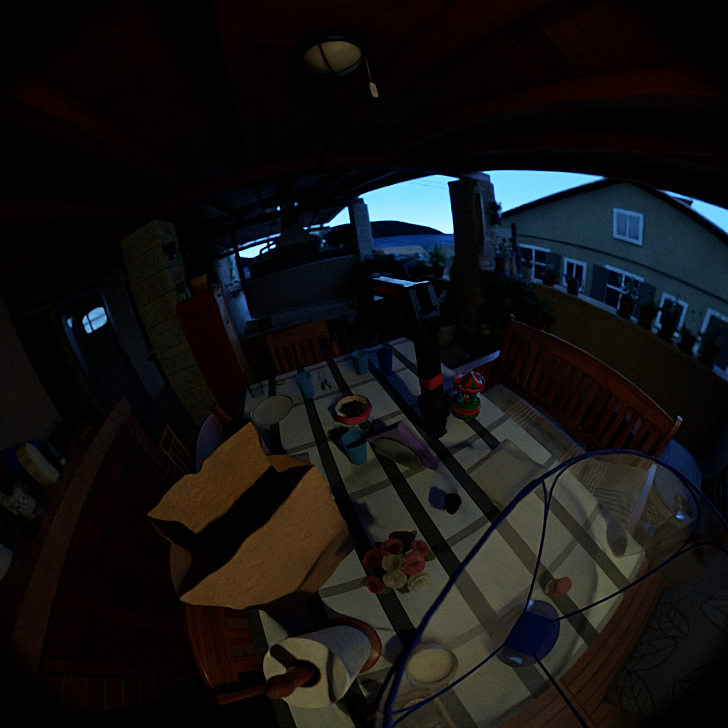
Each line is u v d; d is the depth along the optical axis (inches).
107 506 16.01
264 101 18.36
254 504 14.07
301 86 16.54
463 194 80.78
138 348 93.73
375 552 10.62
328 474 25.02
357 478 24.16
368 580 9.62
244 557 6.59
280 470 12.21
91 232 25.80
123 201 26.20
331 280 245.43
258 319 199.73
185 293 58.28
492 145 39.71
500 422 27.00
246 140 27.98
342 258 237.33
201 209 85.62
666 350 22.59
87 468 14.41
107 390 58.97
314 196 152.80
